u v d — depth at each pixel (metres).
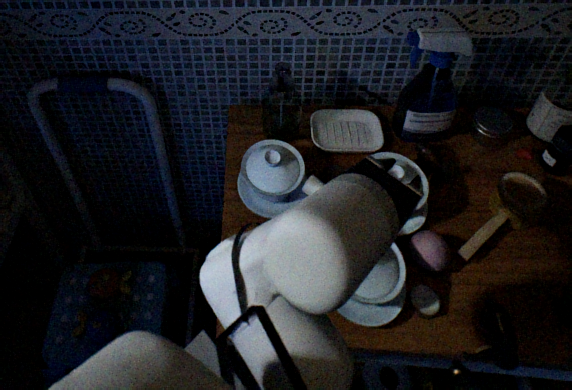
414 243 0.721
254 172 0.780
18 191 1.210
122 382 0.278
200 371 0.305
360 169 0.530
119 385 0.276
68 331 1.071
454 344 0.662
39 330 1.433
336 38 0.883
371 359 0.765
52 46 0.938
